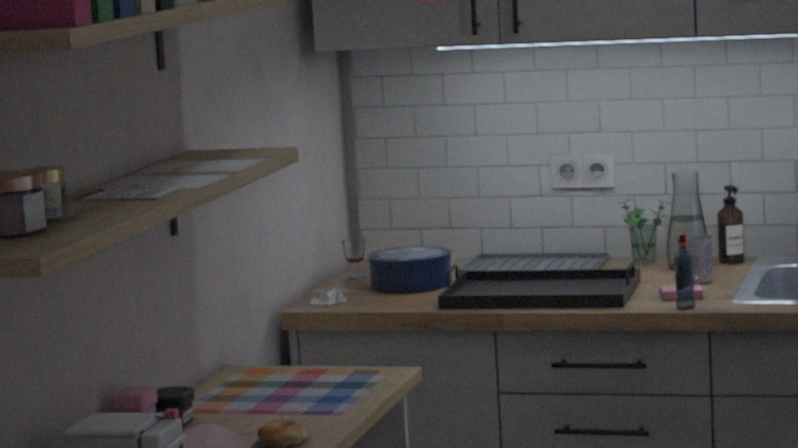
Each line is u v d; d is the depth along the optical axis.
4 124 3.303
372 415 3.787
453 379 4.444
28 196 3.095
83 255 3.052
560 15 4.494
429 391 4.464
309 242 4.769
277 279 4.553
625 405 4.349
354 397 3.897
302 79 4.734
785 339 4.232
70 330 3.530
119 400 3.622
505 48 4.870
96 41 2.925
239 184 3.688
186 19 3.253
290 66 4.654
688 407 4.313
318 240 4.833
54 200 3.222
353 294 4.632
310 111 4.787
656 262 4.797
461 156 4.945
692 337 4.284
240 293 4.328
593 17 4.475
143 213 3.272
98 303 3.641
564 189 4.890
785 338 4.232
